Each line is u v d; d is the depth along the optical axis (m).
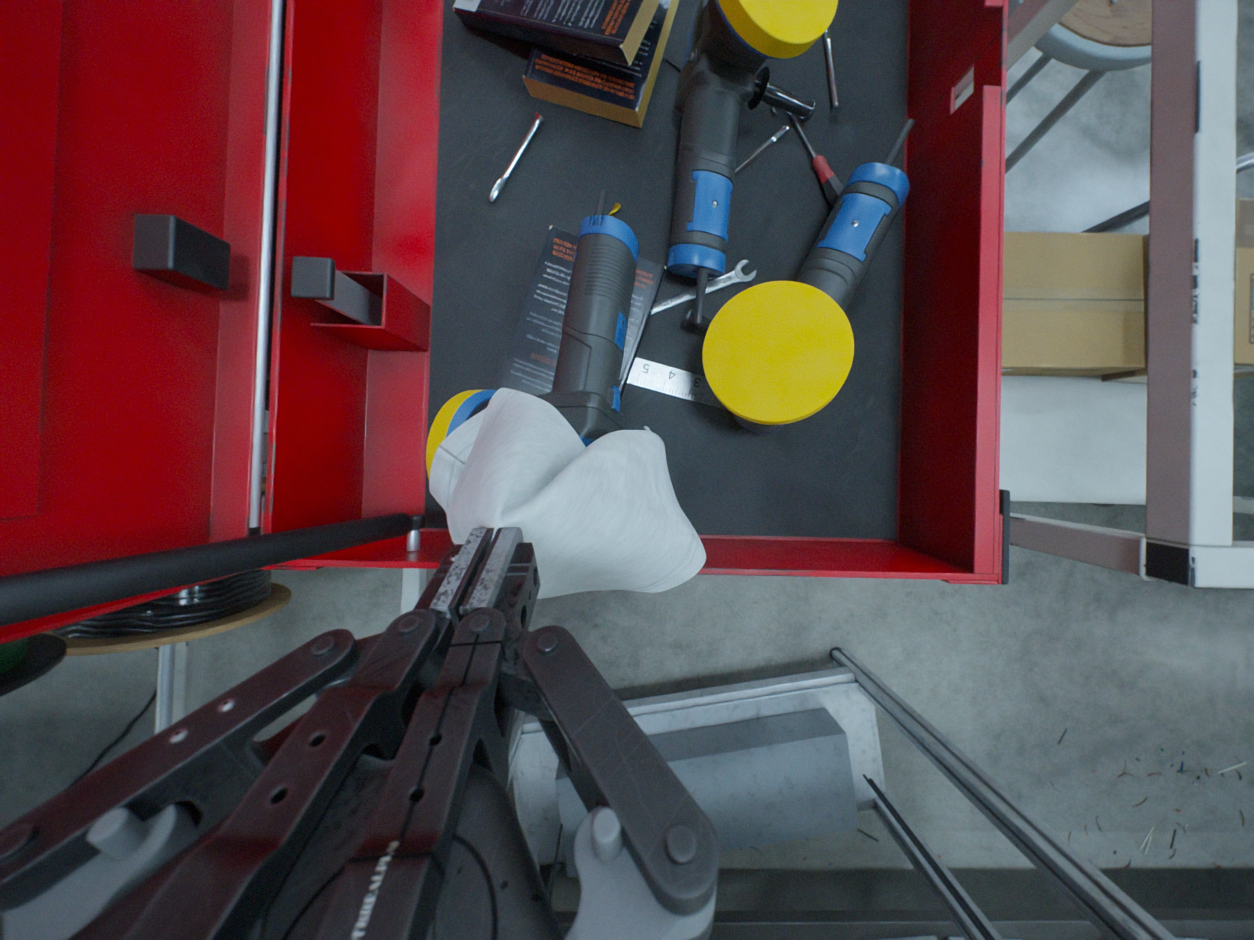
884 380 0.436
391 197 0.424
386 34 0.426
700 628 1.218
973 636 1.245
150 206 0.262
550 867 1.133
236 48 0.308
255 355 0.304
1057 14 0.475
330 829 0.076
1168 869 1.255
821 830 0.971
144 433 0.262
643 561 0.265
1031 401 1.012
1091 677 1.255
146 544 0.265
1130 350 0.918
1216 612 1.271
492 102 0.427
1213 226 0.337
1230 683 1.269
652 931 0.068
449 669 0.102
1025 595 1.252
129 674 1.164
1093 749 1.252
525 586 0.132
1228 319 0.336
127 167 0.250
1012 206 1.267
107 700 1.162
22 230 0.207
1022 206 1.268
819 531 0.432
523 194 0.427
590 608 1.209
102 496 0.243
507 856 0.073
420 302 0.403
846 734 0.976
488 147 0.426
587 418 0.298
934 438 0.392
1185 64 0.346
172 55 0.271
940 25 0.400
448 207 0.424
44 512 0.220
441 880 0.070
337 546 0.275
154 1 0.260
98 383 0.239
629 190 0.430
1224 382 0.335
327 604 1.185
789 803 0.969
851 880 1.223
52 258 0.220
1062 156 1.274
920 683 1.238
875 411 0.436
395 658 0.105
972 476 0.348
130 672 1.165
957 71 0.378
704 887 0.067
